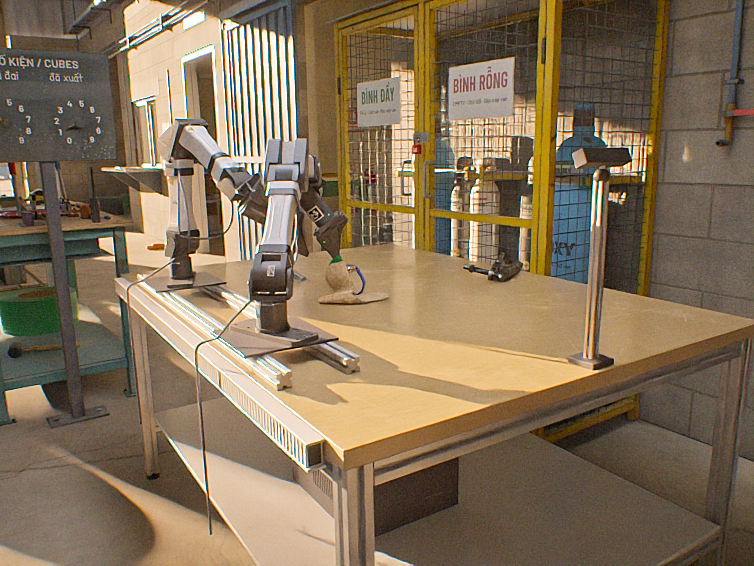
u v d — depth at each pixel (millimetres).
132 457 2397
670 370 1284
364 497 891
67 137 2523
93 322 3633
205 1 5858
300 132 4735
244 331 1258
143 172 7834
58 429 2648
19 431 2633
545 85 2039
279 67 4855
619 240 2626
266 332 1222
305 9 4643
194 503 2076
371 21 2775
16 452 2446
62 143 2516
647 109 2443
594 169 2402
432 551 1440
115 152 2636
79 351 3102
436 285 1849
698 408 2434
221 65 5876
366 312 1556
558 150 2484
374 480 895
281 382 1056
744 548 1792
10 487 2187
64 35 11014
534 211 2153
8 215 3062
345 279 1697
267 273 1223
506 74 2183
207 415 2206
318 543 1476
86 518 1996
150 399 2175
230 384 1128
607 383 1140
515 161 3042
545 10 2001
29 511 2037
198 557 1797
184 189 1703
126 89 8795
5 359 2995
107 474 2271
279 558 1423
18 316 3358
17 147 2428
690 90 2293
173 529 1933
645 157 2478
